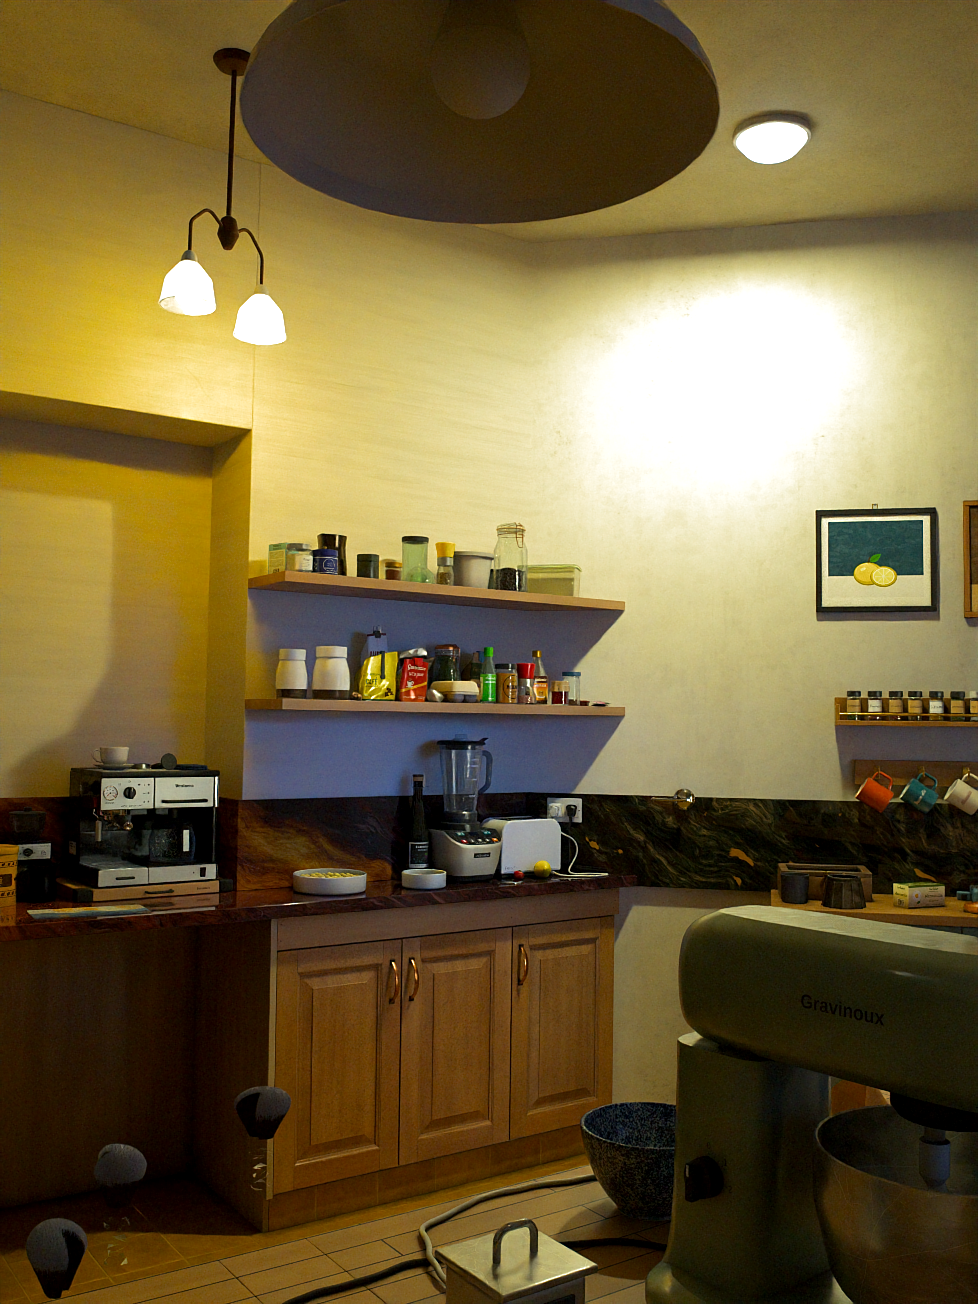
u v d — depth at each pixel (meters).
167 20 2.832
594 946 3.893
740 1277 0.978
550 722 4.054
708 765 3.919
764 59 2.967
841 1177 0.870
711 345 4.000
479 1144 3.592
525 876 3.853
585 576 4.056
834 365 3.898
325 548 3.434
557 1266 0.794
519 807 4.019
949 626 3.763
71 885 3.238
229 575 3.623
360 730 3.704
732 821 3.870
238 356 3.518
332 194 0.789
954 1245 0.808
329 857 3.603
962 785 3.641
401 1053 3.449
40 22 2.838
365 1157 3.367
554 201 0.817
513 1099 3.671
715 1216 1.004
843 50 2.916
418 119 0.793
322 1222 3.282
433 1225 1.195
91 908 3.057
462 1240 1.161
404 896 3.419
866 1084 0.910
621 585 4.024
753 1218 0.981
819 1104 1.030
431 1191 3.512
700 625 3.953
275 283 3.597
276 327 3.037
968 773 3.639
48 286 3.204
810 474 3.896
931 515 3.781
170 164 3.417
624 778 3.982
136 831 3.422
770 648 3.893
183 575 3.708
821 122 3.278
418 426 3.872
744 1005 0.989
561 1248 0.822
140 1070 3.546
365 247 3.784
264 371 3.565
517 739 4.051
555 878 3.814
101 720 3.542
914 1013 0.868
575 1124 3.833
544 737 4.056
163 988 3.599
